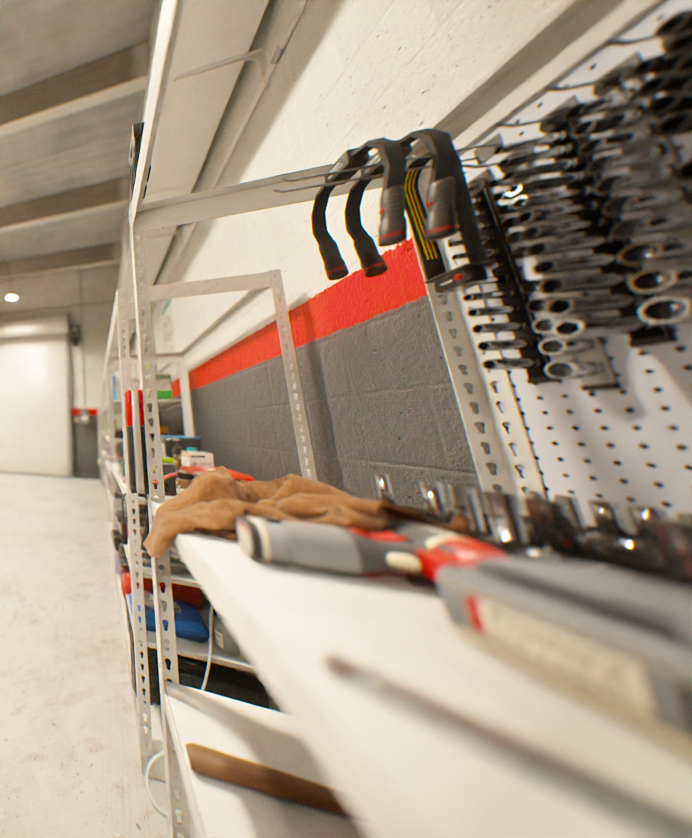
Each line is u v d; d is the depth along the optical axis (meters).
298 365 1.076
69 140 4.455
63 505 4.120
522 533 0.333
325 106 0.917
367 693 0.167
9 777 0.907
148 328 0.727
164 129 1.559
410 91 0.678
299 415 0.982
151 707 1.075
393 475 0.746
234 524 0.401
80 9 3.060
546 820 0.115
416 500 0.694
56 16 3.116
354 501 0.358
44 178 5.144
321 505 0.375
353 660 0.194
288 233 1.106
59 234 6.621
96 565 2.331
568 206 0.399
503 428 0.494
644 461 0.370
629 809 0.115
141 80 3.284
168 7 0.387
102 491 5.111
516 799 0.121
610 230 0.384
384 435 0.765
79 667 1.331
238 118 1.436
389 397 0.749
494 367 0.465
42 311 7.464
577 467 0.421
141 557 1.031
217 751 0.436
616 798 0.119
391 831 0.120
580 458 0.418
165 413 3.098
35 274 7.497
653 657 0.145
